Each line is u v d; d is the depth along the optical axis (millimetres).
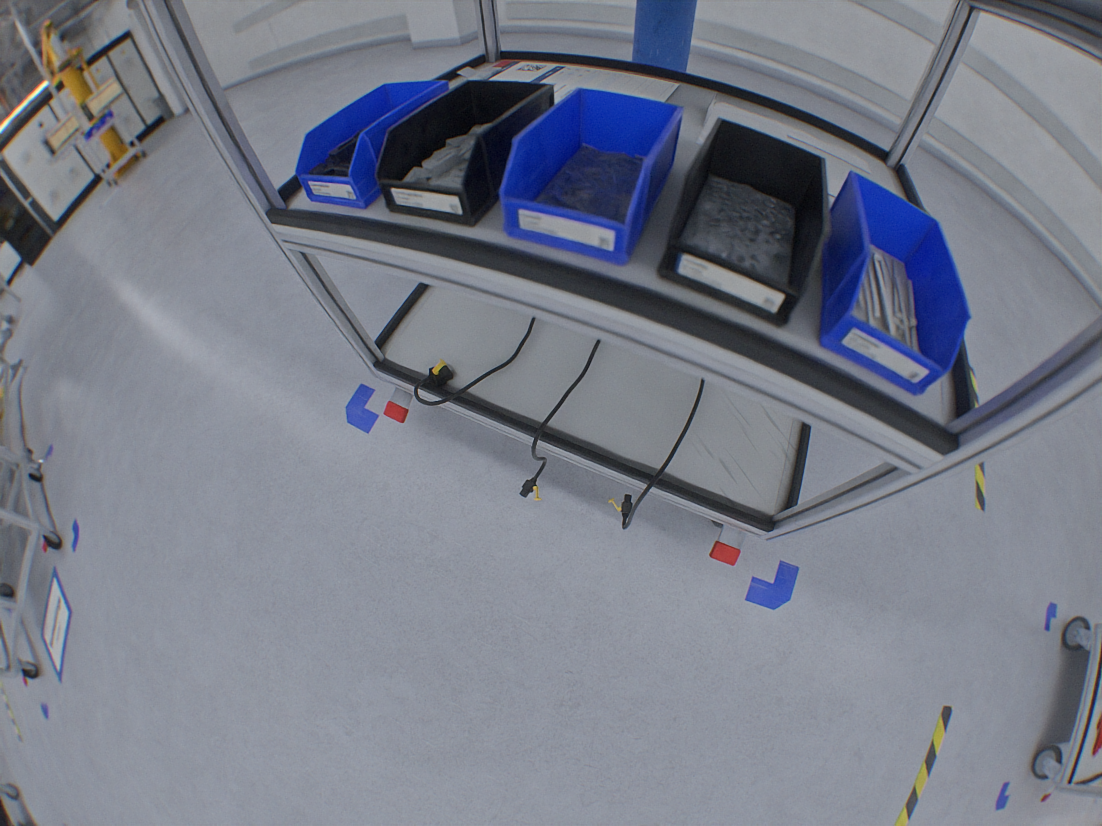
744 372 263
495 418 593
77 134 1211
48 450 812
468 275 302
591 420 607
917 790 416
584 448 570
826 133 427
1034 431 141
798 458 563
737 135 276
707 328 243
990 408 175
